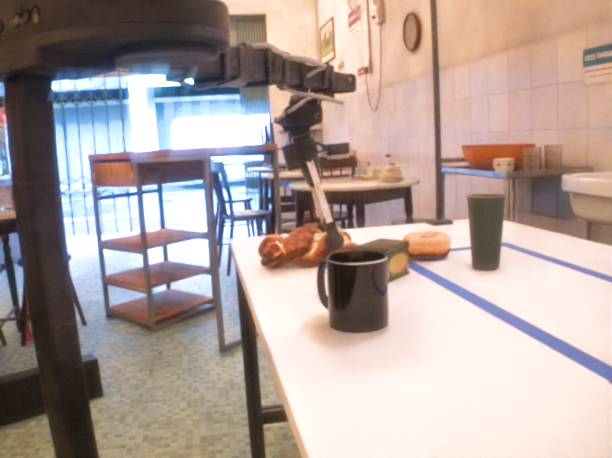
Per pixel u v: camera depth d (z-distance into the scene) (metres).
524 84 2.479
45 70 0.471
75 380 0.545
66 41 0.426
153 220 7.539
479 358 0.587
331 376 0.564
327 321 0.743
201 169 3.119
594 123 2.031
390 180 2.860
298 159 1.078
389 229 1.487
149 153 2.648
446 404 0.487
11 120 0.497
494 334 0.656
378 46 4.459
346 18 5.303
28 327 2.741
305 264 1.067
